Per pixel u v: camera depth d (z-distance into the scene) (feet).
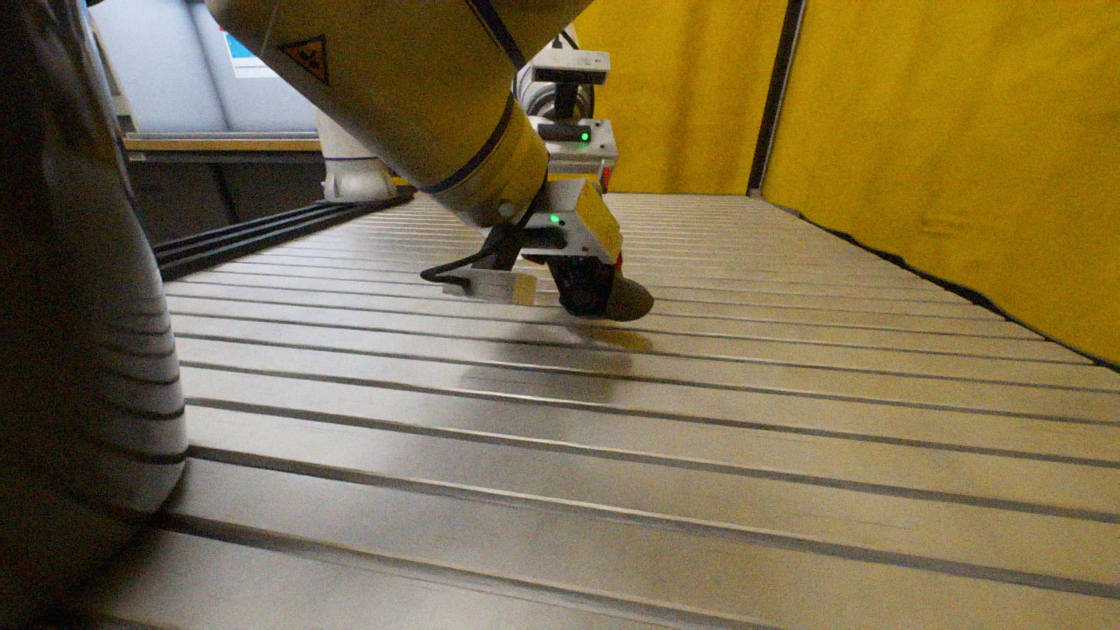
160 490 0.725
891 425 0.970
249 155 5.297
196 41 6.520
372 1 0.606
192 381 1.154
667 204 3.856
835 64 3.019
